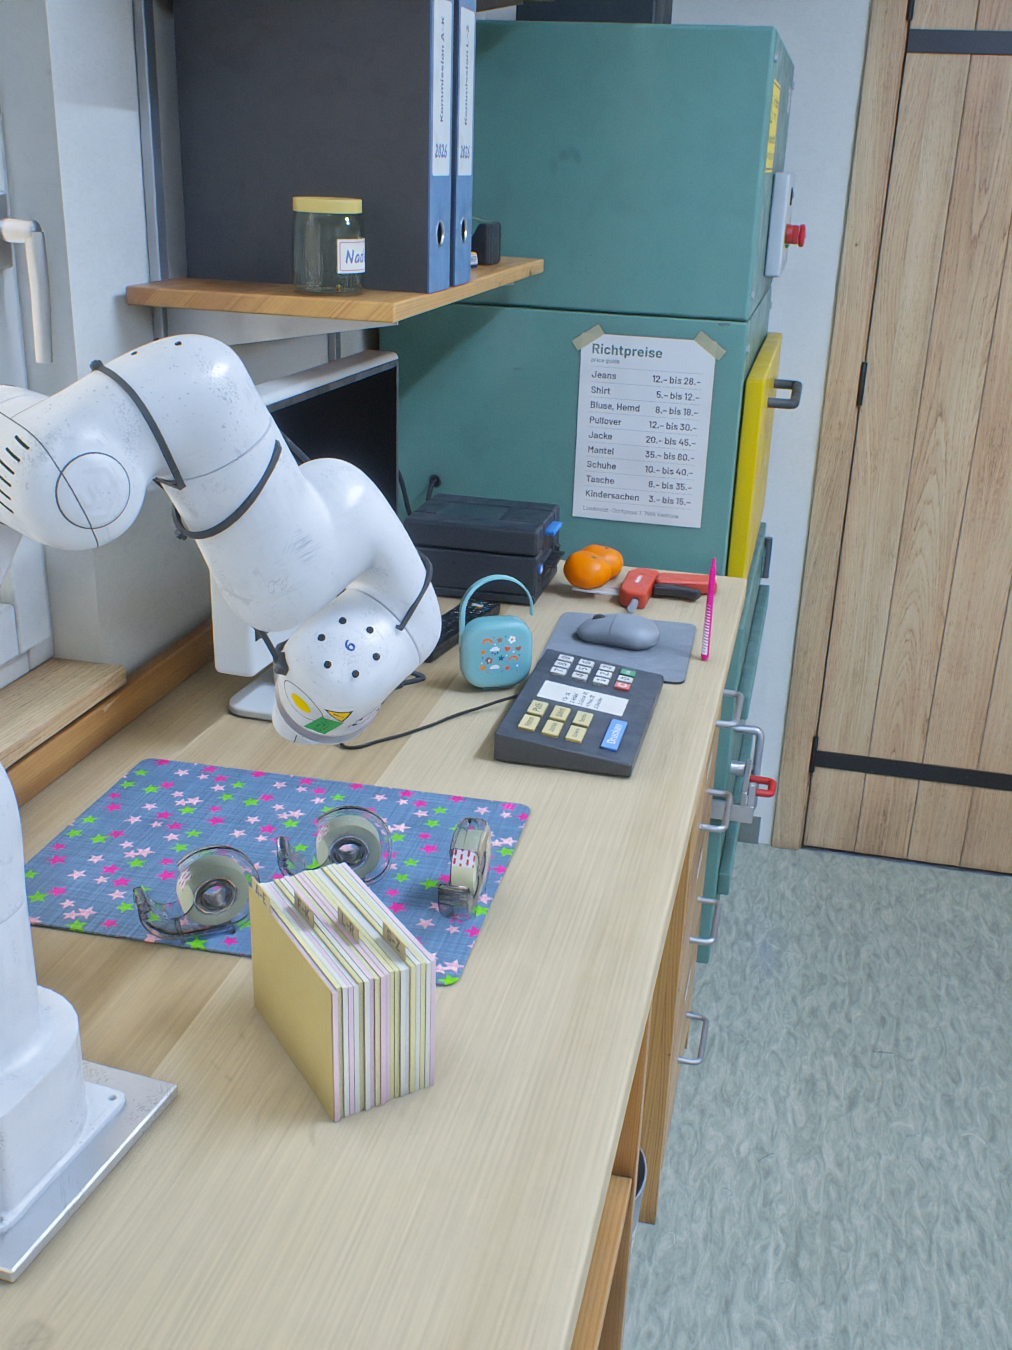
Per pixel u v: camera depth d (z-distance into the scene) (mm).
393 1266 768
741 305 1984
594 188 1971
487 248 1796
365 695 885
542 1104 905
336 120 1381
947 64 2474
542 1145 867
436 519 1898
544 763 1399
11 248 1239
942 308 2625
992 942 2758
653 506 2120
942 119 2508
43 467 702
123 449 728
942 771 2959
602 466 2115
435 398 2138
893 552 2815
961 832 3004
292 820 1265
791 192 2323
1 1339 711
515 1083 924
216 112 1407
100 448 717
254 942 969
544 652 1719
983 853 3010
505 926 1112
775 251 2239
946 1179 2103
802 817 3065
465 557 1896
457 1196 822
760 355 2315
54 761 1321
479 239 1794
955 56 2466
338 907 915
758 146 1902
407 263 1416
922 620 2853
